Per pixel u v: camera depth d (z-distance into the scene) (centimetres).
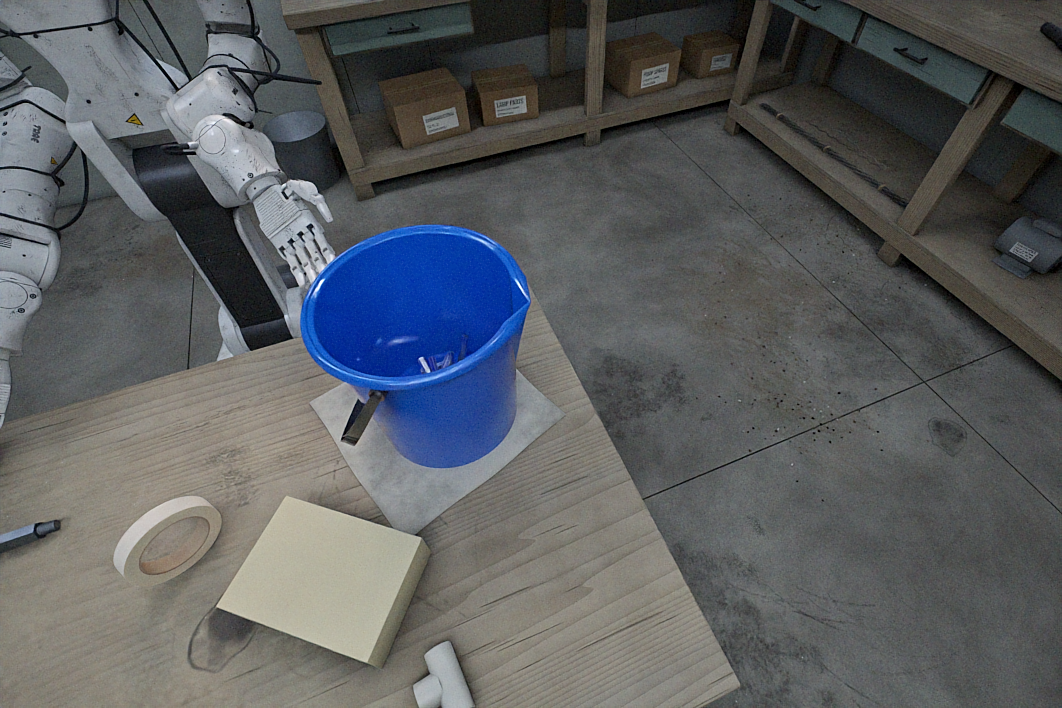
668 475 166.0
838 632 137.1
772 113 273.4
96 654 62.8
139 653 62.8
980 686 129.0
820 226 242.5
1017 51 157.9
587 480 75.5
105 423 83.4
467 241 70.8
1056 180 209.8
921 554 149.1
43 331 211.0
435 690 57.0
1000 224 213.6
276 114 271.2
